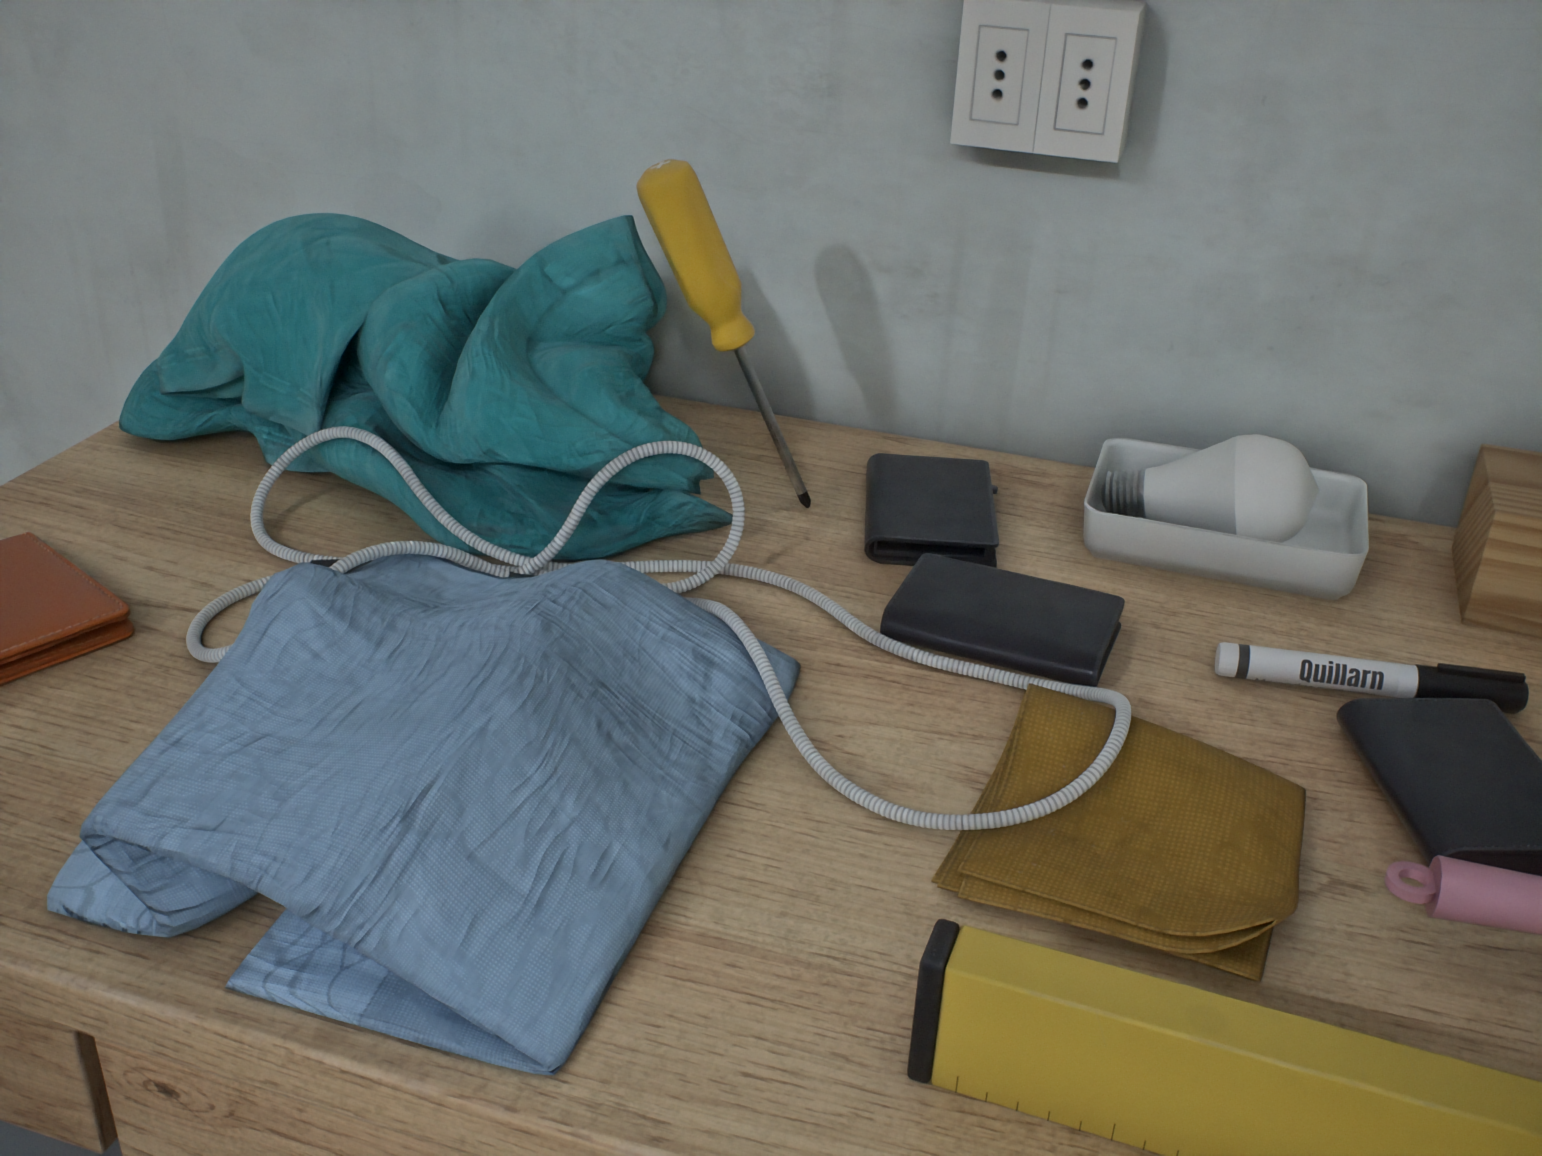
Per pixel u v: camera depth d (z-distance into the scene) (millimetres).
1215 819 584
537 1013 496
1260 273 826
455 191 955
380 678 552
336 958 521
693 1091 482
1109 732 617
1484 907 530
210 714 531
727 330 781
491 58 908
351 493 834
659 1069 489
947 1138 470
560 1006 499
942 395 915
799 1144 466
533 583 628
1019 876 569
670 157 901
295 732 523
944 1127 473
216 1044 502
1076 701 634
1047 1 771
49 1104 621
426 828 496
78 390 1127
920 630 709
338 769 500
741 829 596
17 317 1114
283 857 482
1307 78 775
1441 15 744
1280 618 754
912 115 846
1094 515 785
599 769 551
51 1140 1255
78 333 1103
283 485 839
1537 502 737
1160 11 782
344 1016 501
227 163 998
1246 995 528
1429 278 800
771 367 942
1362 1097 431
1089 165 828
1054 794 591
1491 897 529
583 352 768
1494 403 818
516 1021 493
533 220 948
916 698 680
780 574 774
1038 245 856
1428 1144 430
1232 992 529
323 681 547
